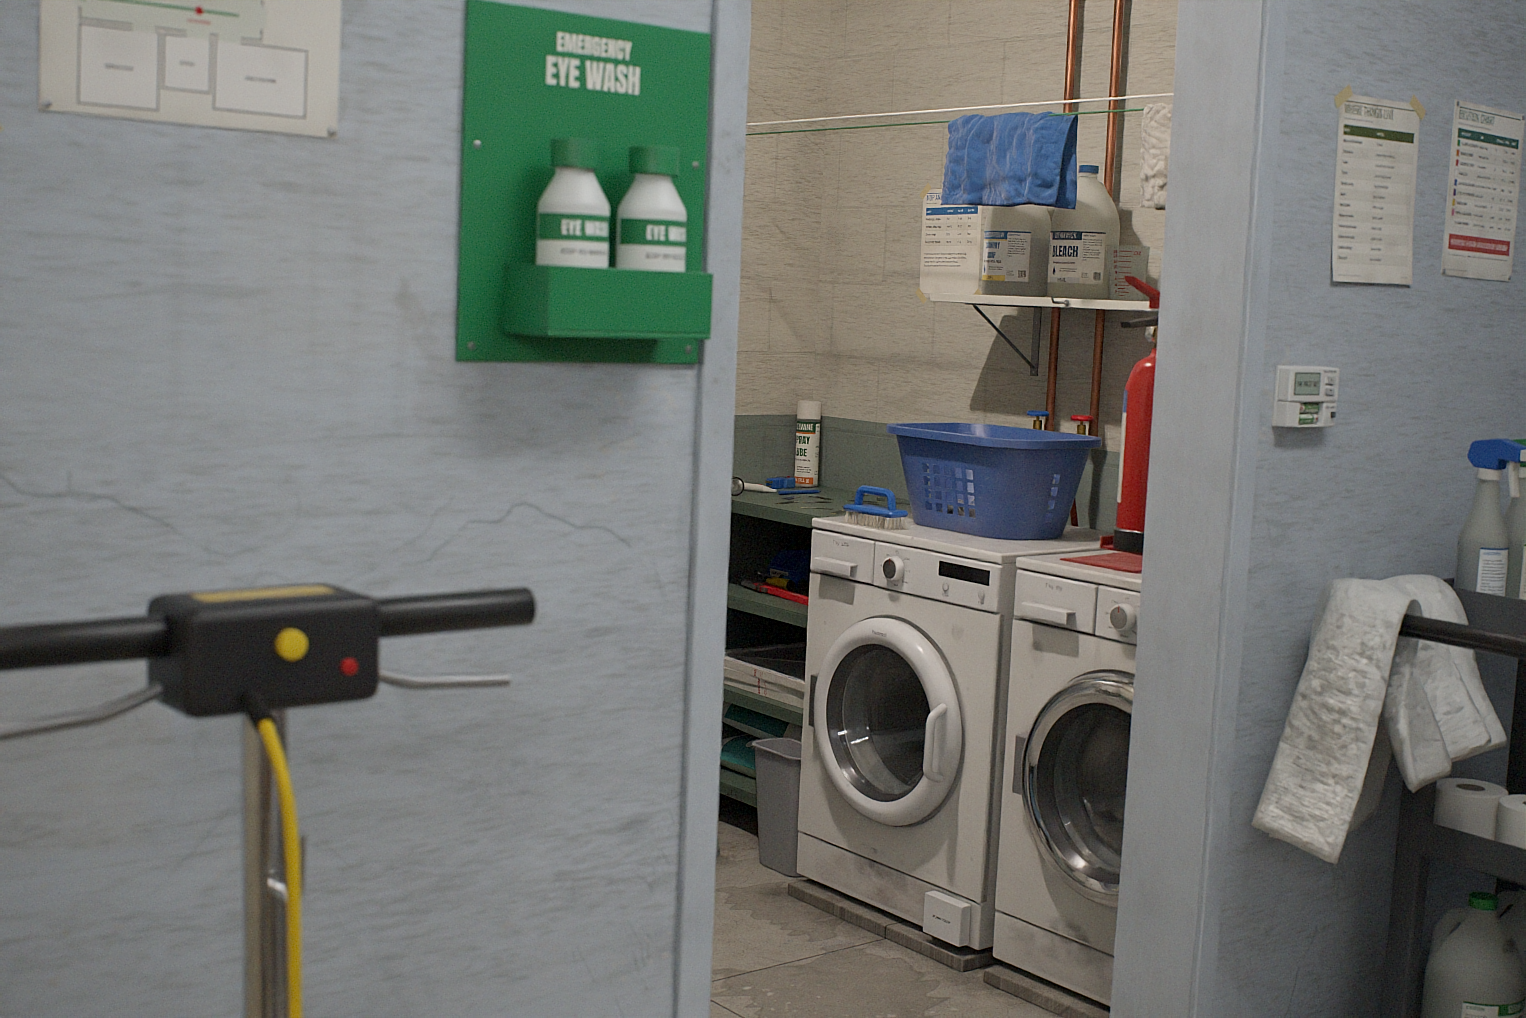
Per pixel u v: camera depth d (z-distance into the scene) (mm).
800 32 4953
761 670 4641
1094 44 4274
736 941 3910
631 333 1851
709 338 1912
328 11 1708
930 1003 3608
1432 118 2856
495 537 1891
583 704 1984
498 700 1916
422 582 1844
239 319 1692
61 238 1583
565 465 1934
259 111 1678
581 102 1885
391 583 1823
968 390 4647
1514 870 2727
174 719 1699
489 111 1820
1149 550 2758
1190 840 2716
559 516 1937
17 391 1575
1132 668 3431
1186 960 2730
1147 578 2763
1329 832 2553
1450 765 2607
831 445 5077
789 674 4621
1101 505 4314
